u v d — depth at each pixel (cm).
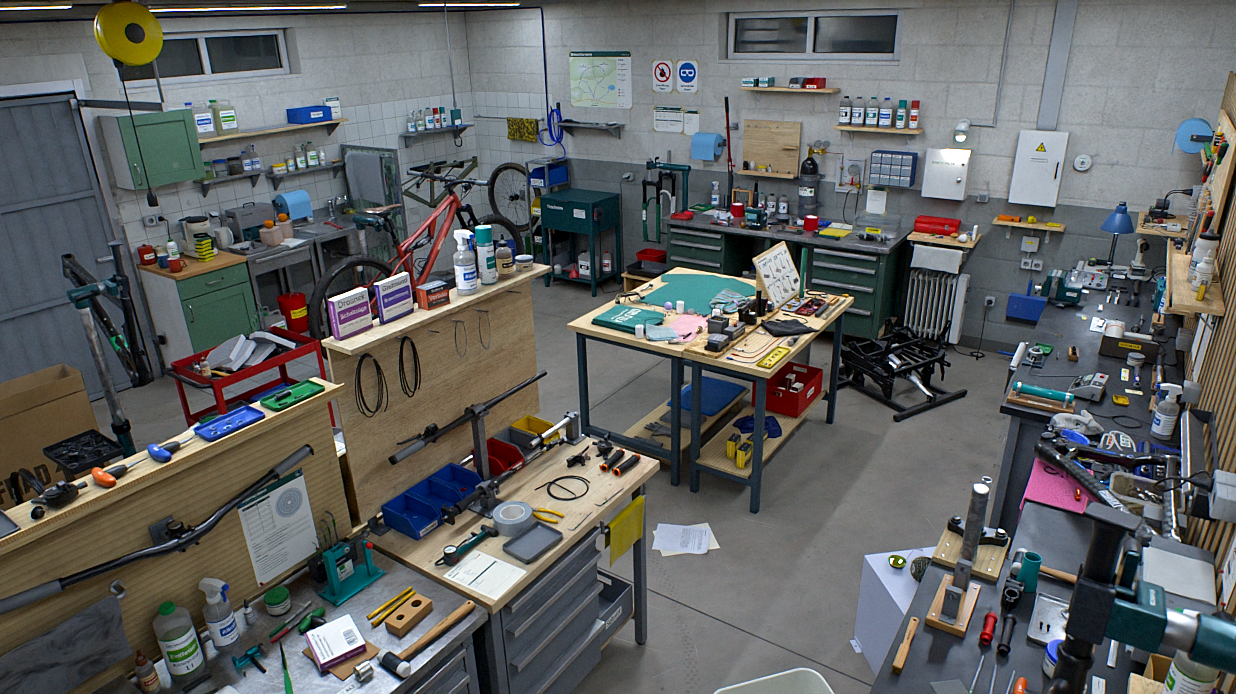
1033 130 514.7
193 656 195.0
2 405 358.6
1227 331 252.1
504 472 268.2
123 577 185.5
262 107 617.9
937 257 555.0
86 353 542.1
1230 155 315.7
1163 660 175.0
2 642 165.3
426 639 204.9
